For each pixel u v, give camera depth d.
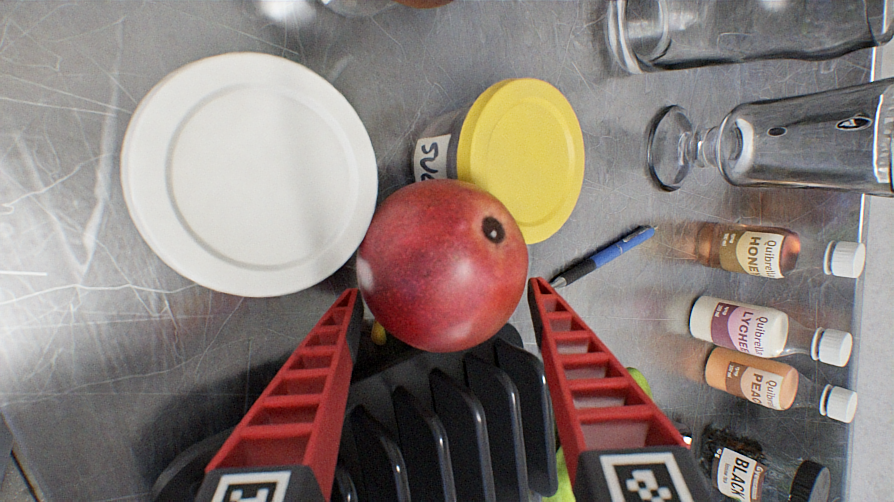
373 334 0.242
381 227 0.168
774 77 0.445
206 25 0.189
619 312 0.392
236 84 0.143
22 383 0.169
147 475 0.197
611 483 0.114
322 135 0.162
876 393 0.495
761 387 0.454
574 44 0.319
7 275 0.163
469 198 0.163
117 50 0.174
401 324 0.168
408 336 0.172
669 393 0.461
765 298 0.512
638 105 0.372
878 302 0.469
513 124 0.215
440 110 0.261
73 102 0.168
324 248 0.166
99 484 0.187
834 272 0.382
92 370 0.181
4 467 0.454
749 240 0.418
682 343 0.465
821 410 0.427
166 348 0.195
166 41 0.182
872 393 0.498
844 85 0.408
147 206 0.133
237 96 0.145
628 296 0.397
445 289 0.157
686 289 0.456
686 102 0.413
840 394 0.418
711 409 0.524
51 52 0.163
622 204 0.375
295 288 0.161
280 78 0.150
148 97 0.136
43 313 0.170
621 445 0.140
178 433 0.202
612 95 0.350
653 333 0.429
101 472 0.187
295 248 0.162
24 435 0.171
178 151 0.138
